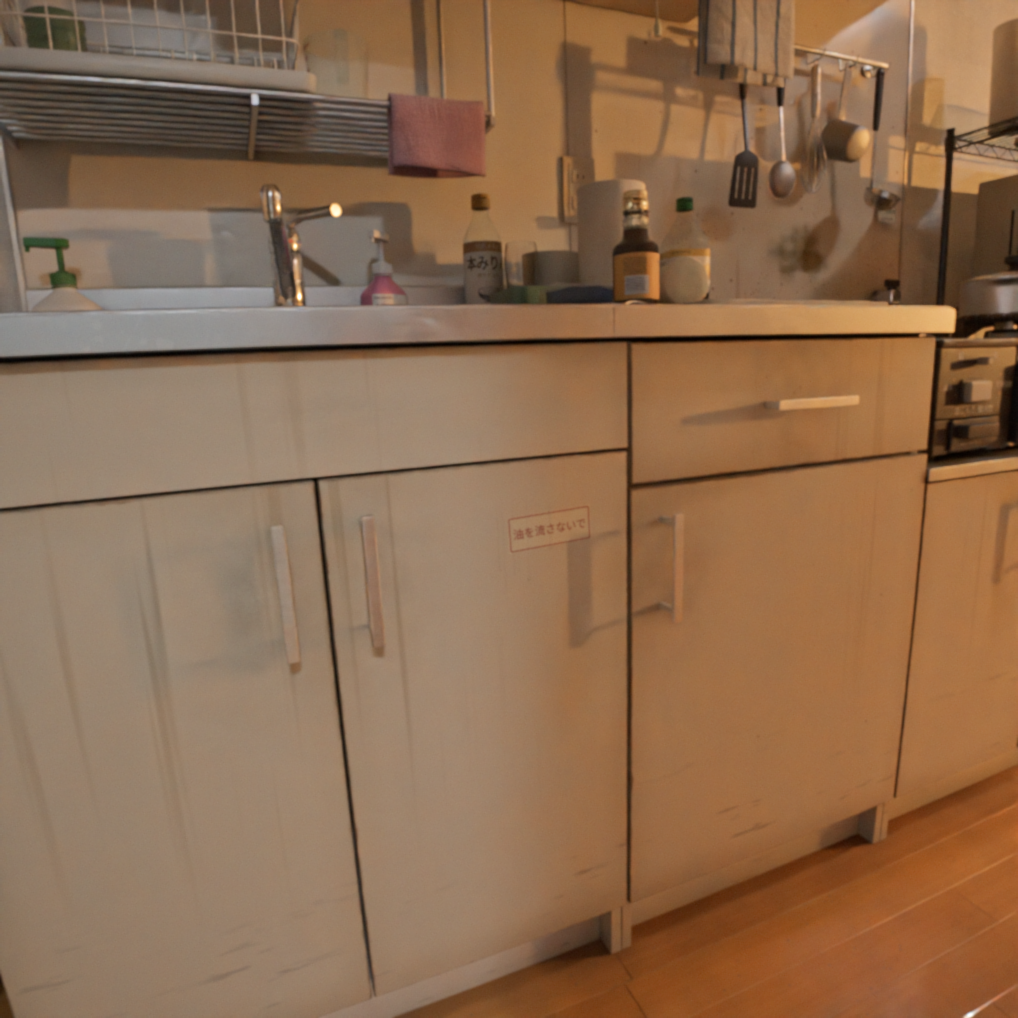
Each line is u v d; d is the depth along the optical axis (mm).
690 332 726
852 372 856
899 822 1134
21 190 948
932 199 1628
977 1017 780
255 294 1077
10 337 498
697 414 776
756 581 856
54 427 538
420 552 678
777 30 997
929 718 1052
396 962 755
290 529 625
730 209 1407
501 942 807
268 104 869
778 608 880
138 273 1025
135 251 1018
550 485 720
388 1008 819
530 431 700
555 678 766
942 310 868
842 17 1429
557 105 1226
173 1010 664
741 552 838
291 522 624
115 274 1013
